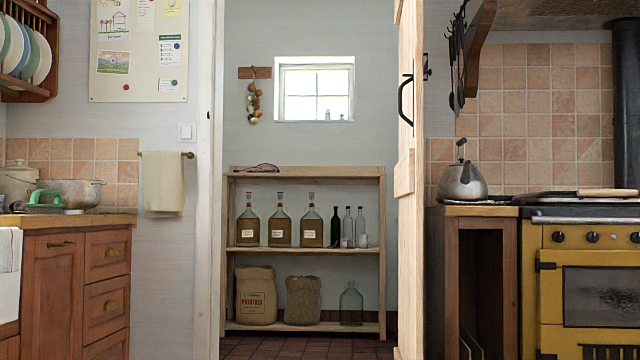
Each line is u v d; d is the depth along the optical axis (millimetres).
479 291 2505
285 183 4607
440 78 2608
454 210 1978
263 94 4681
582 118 2560
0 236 1630
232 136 4680
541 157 2562
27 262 1812
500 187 2566
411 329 1886
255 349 3920
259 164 4616
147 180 2581
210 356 2623
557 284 1899
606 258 1894
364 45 4655
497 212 1970
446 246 1994
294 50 4684
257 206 4642
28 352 1819
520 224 1973
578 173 2550
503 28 2557
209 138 2646
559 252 1904
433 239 2297
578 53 2574
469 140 2583
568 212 1928
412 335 1848
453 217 1997
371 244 4579
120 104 2684
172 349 2617
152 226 2648
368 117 4627
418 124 1772
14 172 2490
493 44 2597
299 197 4627
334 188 4614
